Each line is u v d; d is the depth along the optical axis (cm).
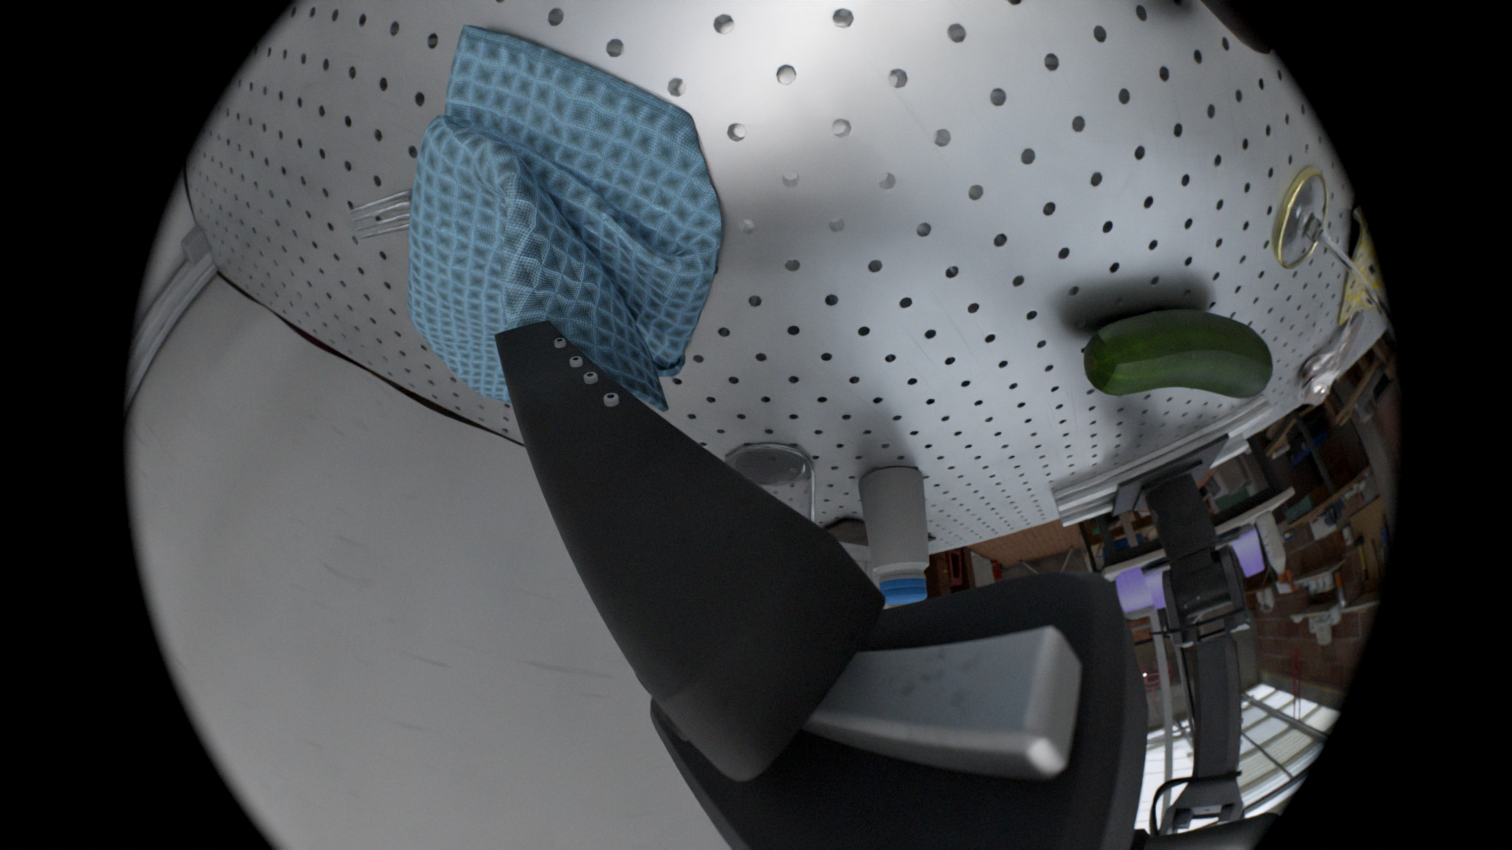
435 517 20.4
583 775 18.7
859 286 13.4
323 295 11.4
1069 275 10.9
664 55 6.3
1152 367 9.7
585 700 22.6
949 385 18.0
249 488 8.1
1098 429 19.9
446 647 16.9
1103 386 11.9
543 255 7.8
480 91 5.7
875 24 5.3
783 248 12.2
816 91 7.3
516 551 24.5
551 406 5.4
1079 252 9.9
